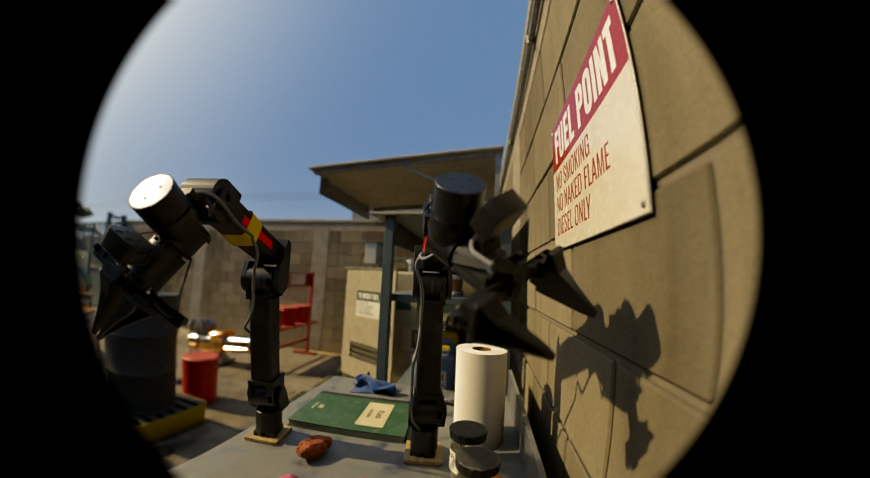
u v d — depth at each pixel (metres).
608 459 0.350
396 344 2.771
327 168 3.052
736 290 0.168
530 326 1.034
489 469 0.419
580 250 0.529
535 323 0.942
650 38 0.267
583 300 0.308
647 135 0.296
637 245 0.322
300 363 4.069
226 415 2.337
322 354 4.627
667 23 0.229
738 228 0.169
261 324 0.620
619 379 0.345
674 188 0.251
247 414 2.416
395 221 1.281
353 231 4.981
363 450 0.631
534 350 0.278
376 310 2.672
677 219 0.246
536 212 0.977
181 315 0.359
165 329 1.974
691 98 0.215
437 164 3.026
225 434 2.035
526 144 1.199
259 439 0.613
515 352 1.420
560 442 0.564
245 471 0.502
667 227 0.263
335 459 0.586
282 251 0.648
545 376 0.759
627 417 0.312
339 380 1.078
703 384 0.192
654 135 0.282
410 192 3.959
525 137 1.226
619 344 0.355
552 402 0.667
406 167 2.882
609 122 0.381
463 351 0.704
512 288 0.330
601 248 0.431
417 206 4.642
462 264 0.345
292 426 0.708
